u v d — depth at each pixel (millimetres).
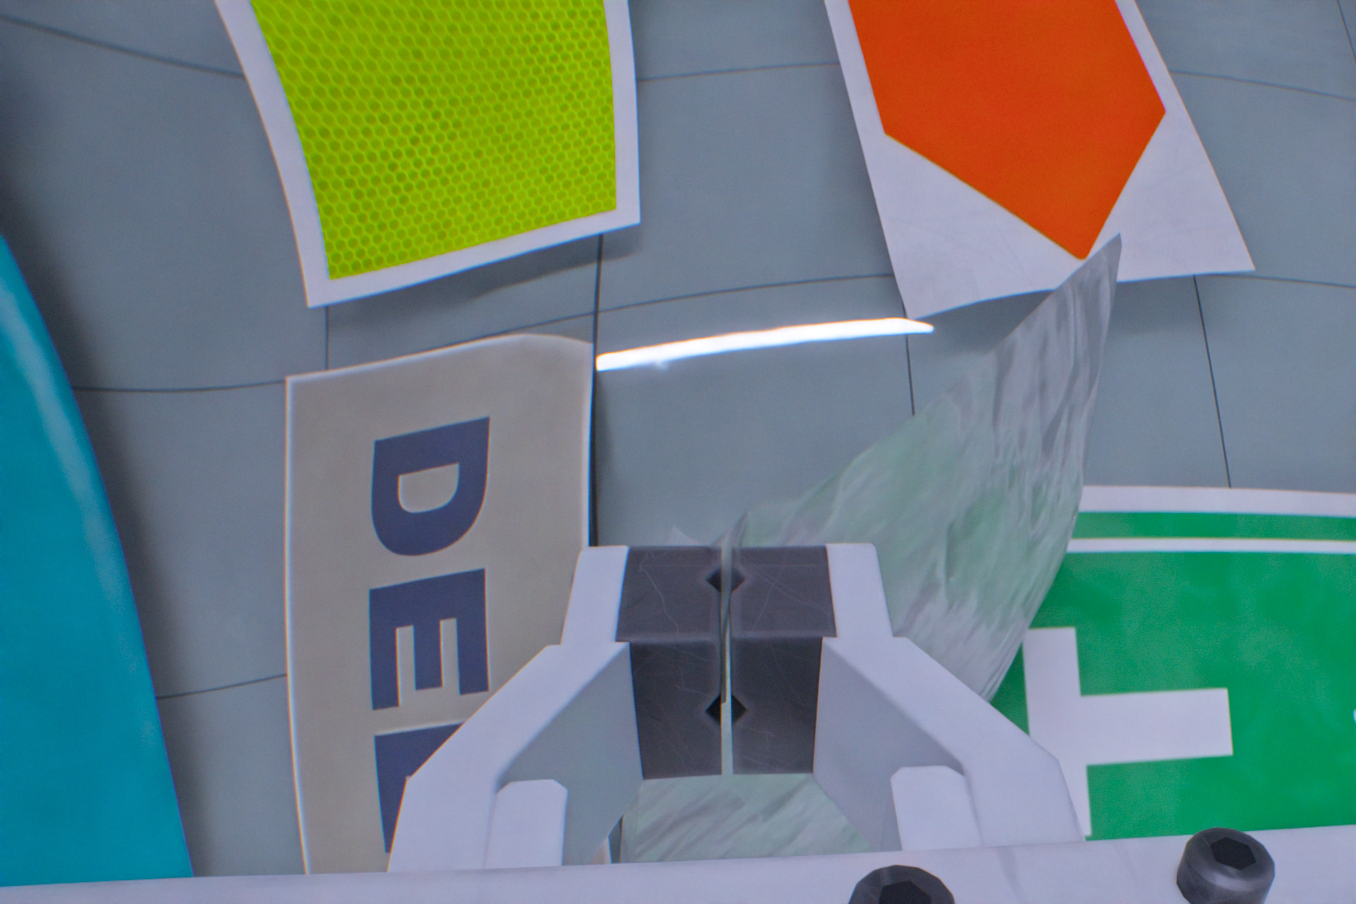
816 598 87
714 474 270
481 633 236
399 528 226
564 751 73
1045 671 282
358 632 225
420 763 233
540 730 68
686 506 268
